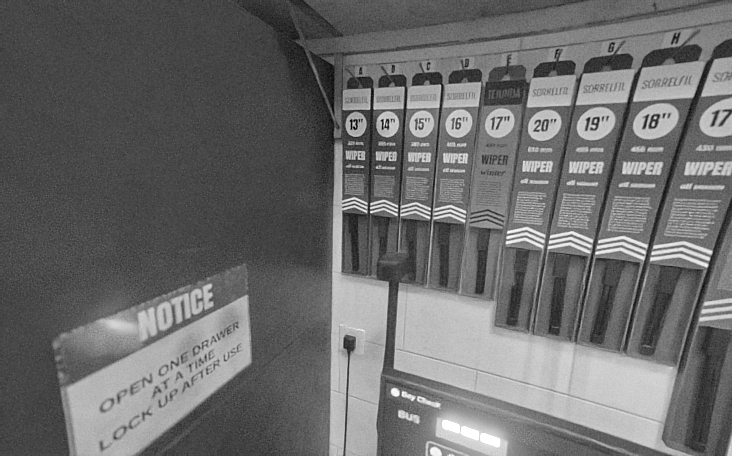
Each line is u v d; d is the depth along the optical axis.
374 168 0.842
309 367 0.915
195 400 0.564
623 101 0.635
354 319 0.994
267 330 0.718
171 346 0.507
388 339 0.721
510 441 0.540
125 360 0.448
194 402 0.562
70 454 0.413
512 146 0.715
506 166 0.728
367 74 0.820
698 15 0.611
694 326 0.677
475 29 0.708
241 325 0.640
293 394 0.855
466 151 0.751
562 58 0.672
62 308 0.380
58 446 0.401
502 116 0.710
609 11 0.629
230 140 0.560
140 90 0.424
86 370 0.410
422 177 0.801
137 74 0.420
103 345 0.422
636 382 0.753
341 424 1.094
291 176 0.728
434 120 0.762
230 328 0.614
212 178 0.535
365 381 1.024
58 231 0.368
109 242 0.411
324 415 1.047
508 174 0.730
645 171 0.645
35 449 0.384
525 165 0.713
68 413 0.403
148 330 0.470
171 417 0.526
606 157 0.661
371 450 1.068
